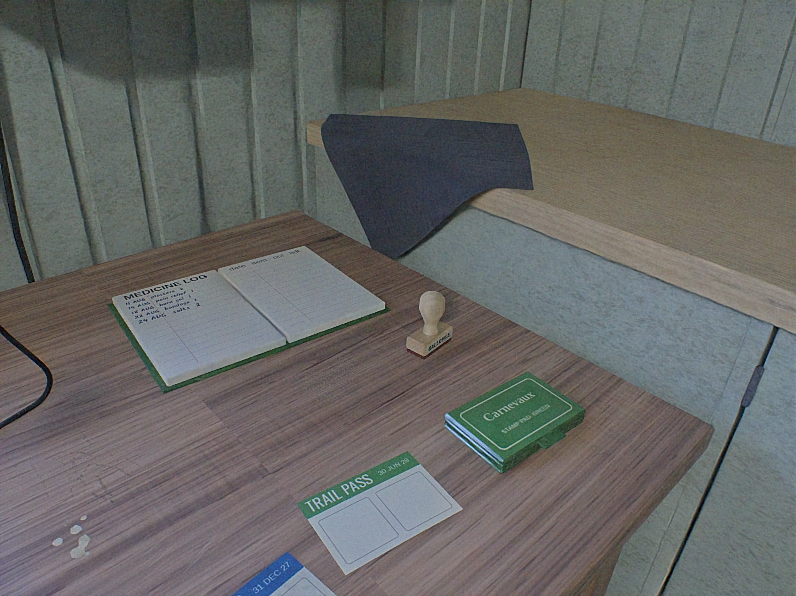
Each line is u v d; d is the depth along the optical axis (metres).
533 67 1.249
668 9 1.013
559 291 0.687
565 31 1.177
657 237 0.578
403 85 1.061
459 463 0.496
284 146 0.941
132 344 0.621
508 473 0.488
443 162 0.749
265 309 0.673
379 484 0.471
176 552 0.409
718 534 0.627
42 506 0.436
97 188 0.767
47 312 0.672
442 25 1.068
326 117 0.974
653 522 0.688
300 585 0.391
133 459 0.483
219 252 0.825
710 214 0.641
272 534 0.426
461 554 0.418
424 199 0.769
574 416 0.530
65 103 0.707
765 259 0.544
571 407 0.540
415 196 0.783
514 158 0.788
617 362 0.658
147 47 0.740
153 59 0.751
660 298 0.595
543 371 0.613
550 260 0.682
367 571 0.403
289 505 0.450
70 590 0.378
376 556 0.413
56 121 0.701
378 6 0.965
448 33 1.095
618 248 0.596
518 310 0.743
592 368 0.621
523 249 0.707
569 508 0.458
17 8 0.628
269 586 0.389
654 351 0.619
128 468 0.474
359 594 0.388
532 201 0.657
